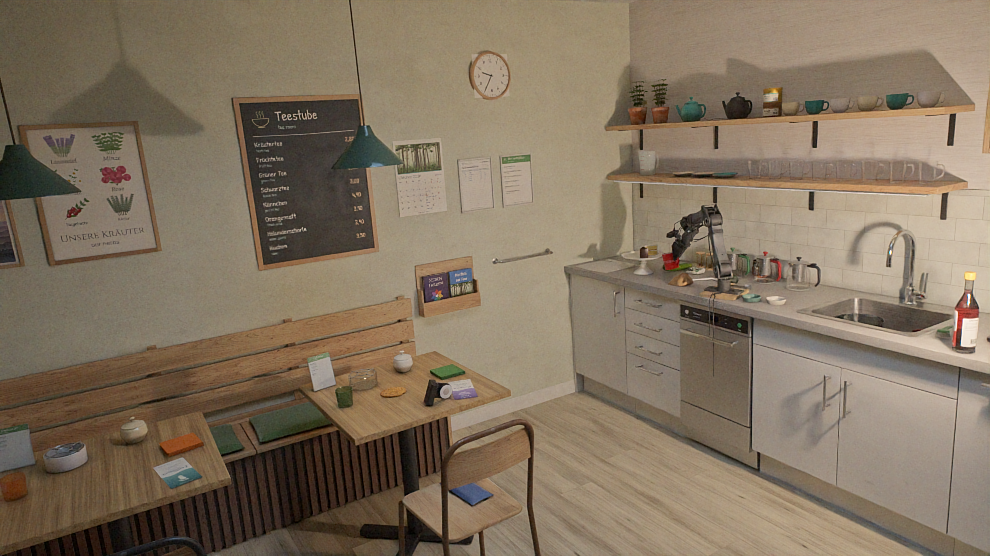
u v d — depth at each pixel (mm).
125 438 2582
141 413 3231
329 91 3503
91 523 2098
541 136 4231
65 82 2919
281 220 3471
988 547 2564
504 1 3951
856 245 3386
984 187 2882
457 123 3913
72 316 3064
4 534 2050
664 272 4106
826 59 3364
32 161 2175
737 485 3399
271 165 3403
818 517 3099
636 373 4102
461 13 3821
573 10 4211
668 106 4288
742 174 3899
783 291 3506
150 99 3091
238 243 3384
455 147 3930
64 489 2293
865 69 3213
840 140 3373
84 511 2143
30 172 2144
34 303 2983
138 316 3201
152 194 3153
